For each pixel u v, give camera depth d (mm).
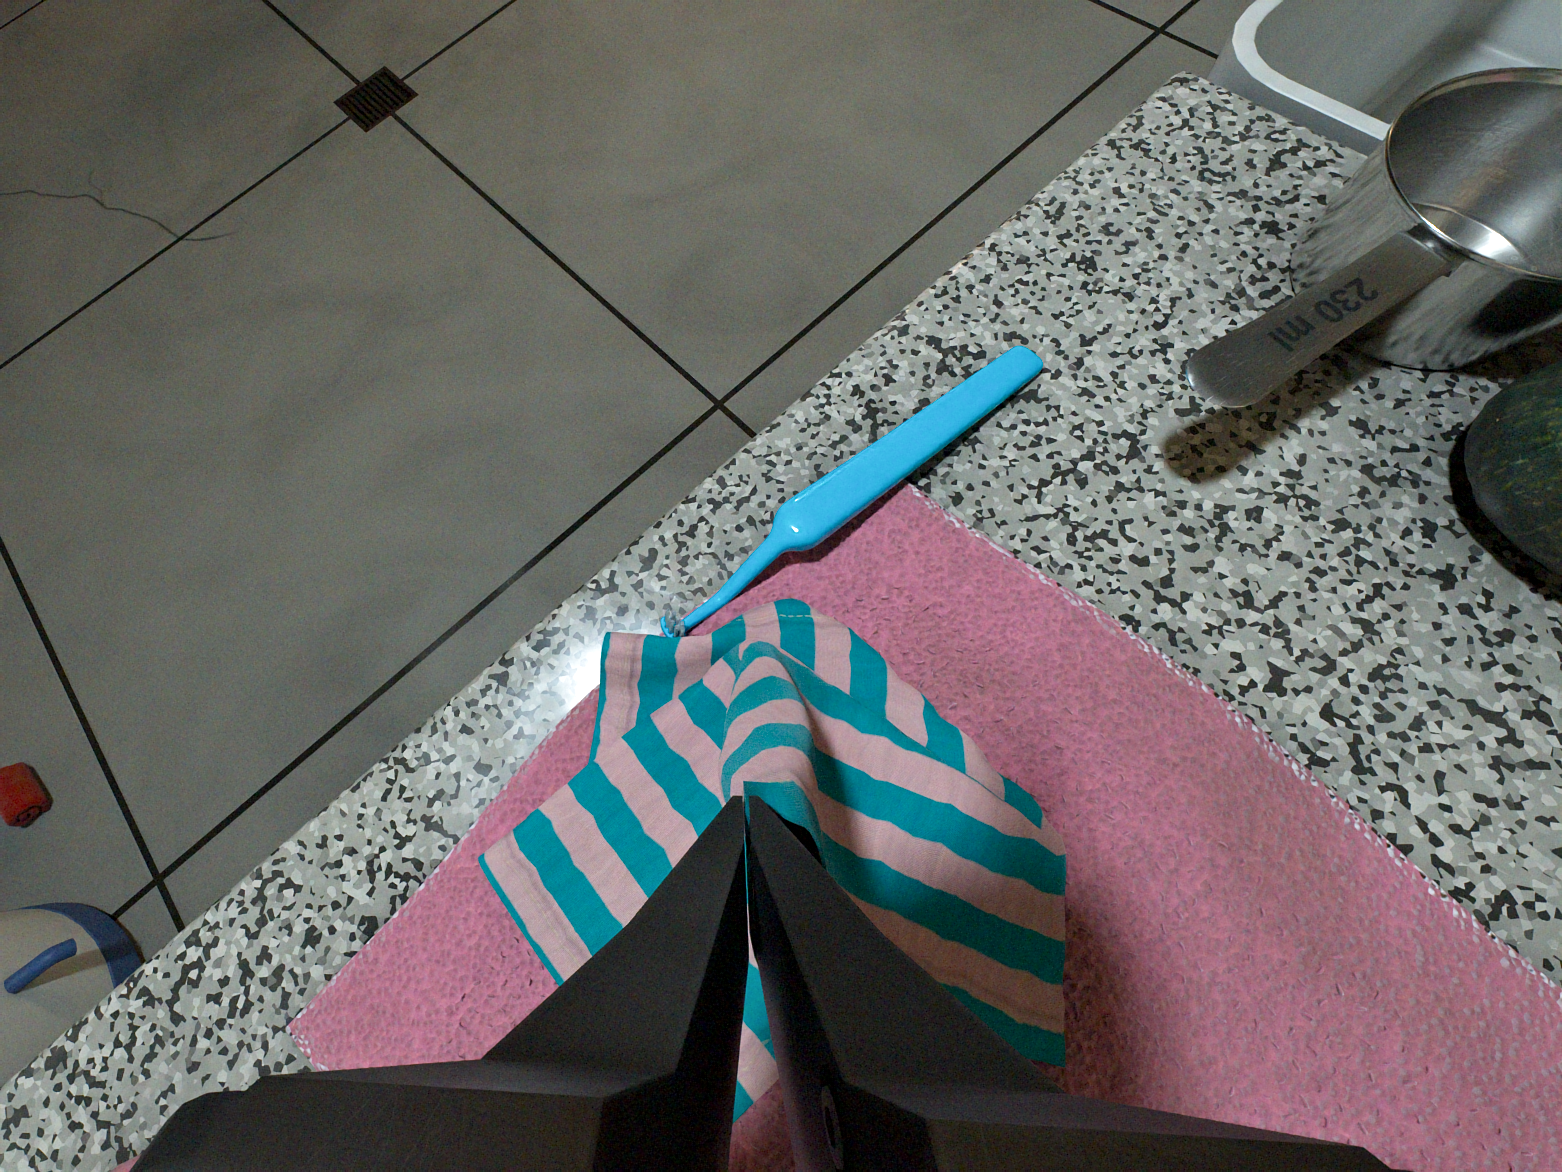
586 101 1574
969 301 282
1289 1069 183
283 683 1189
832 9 1561
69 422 1465
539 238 1452
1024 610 232
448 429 1320
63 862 1136
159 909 1087
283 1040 224
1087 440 255
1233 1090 183
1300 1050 184
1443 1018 182
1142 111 302
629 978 72
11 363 1551
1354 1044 183
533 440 1284
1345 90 537
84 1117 225
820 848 131
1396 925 190
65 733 1216
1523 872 194
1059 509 247
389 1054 214
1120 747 215
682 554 262
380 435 1338
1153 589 233
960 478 257
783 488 265
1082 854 207
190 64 1840
